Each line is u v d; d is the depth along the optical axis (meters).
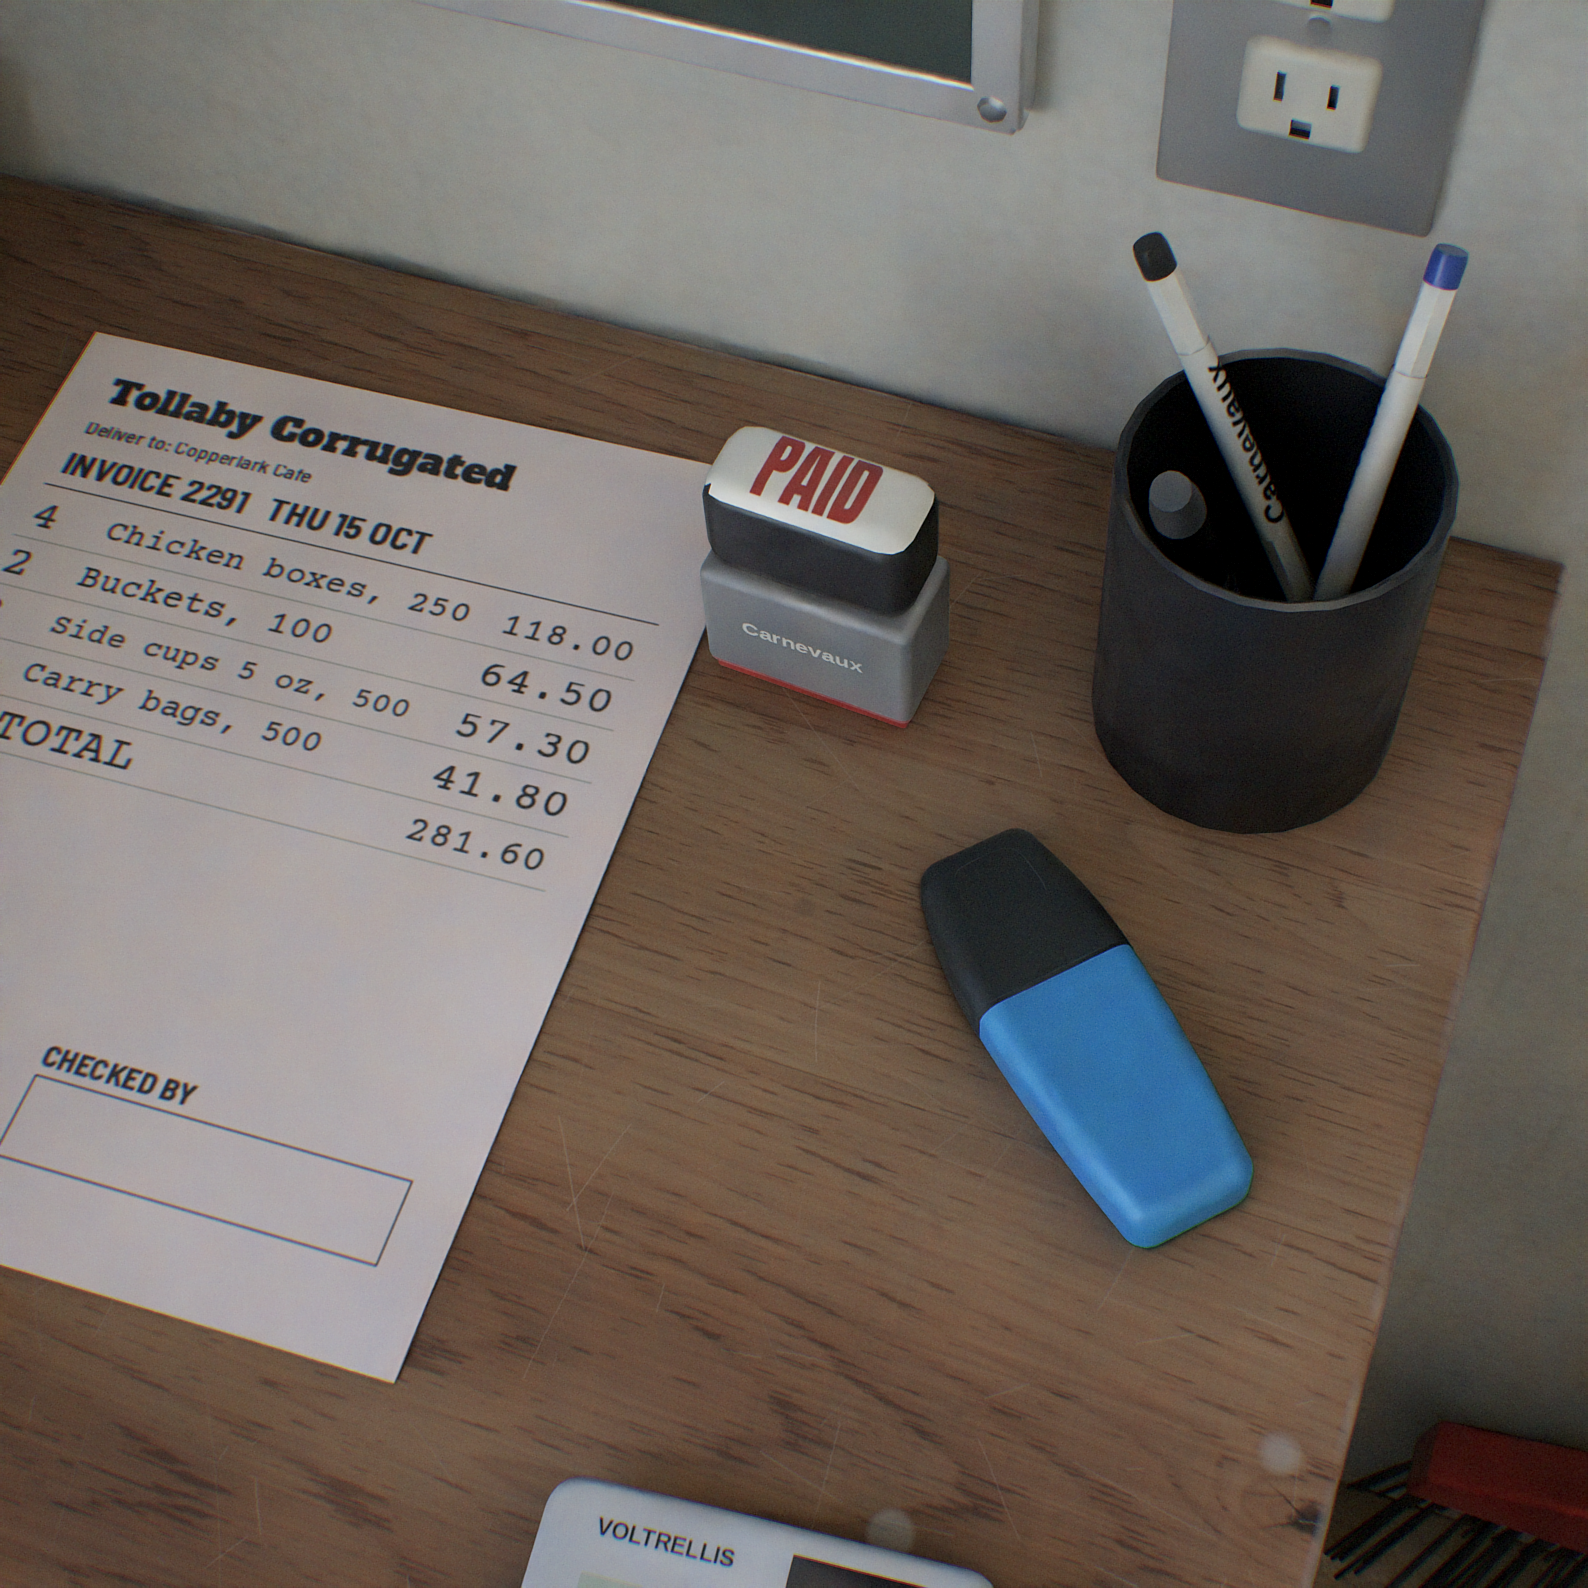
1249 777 0.602
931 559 0.608
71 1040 0.606
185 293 0.747
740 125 0.655
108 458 0.710
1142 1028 0.576
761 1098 0.591
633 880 0.626
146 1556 0.537
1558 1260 1.035
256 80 0.711
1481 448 0.655
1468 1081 0.937
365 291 0.745
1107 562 0.592
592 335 0.731
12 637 0.676
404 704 0.658
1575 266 0.593
